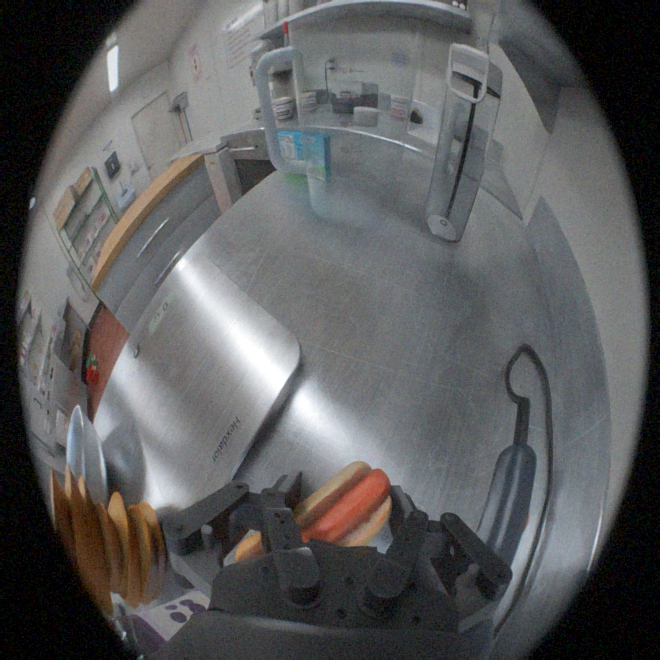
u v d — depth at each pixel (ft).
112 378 0.551
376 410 0.518
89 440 0.221
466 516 0.347
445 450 0.447
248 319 0.597
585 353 0.263
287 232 0.884
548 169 0.637
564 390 0.376
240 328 0.584
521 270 0.766
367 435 0.489
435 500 0.389
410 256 0.781
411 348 0.595
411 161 1.339
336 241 0.833
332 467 0.457
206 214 2.616
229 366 0.526
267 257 0.812
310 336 0.630
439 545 0.205
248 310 0.614
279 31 1.993
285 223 0.922
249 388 0.497
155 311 0.652
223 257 0.846
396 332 0.623
